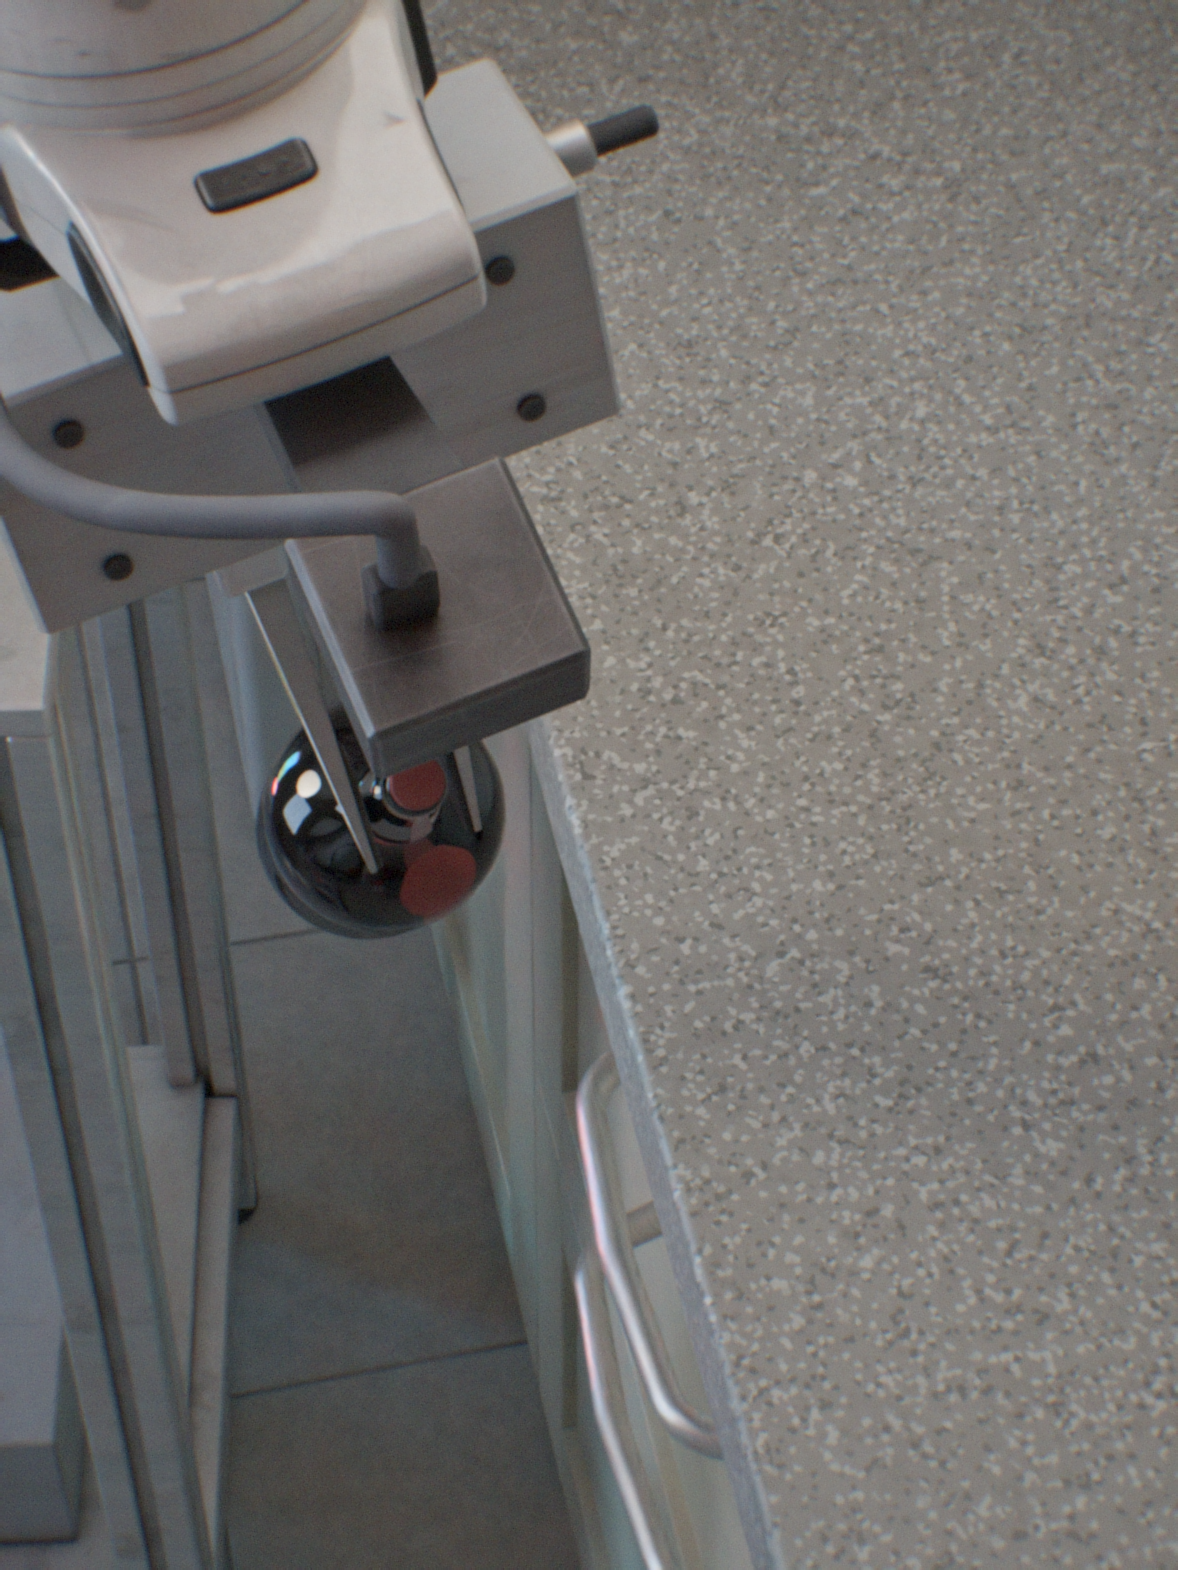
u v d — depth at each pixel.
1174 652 1.081
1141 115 1.261
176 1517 1.564
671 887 1.016
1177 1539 0.874
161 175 0.600
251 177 0.597
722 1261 0.929
